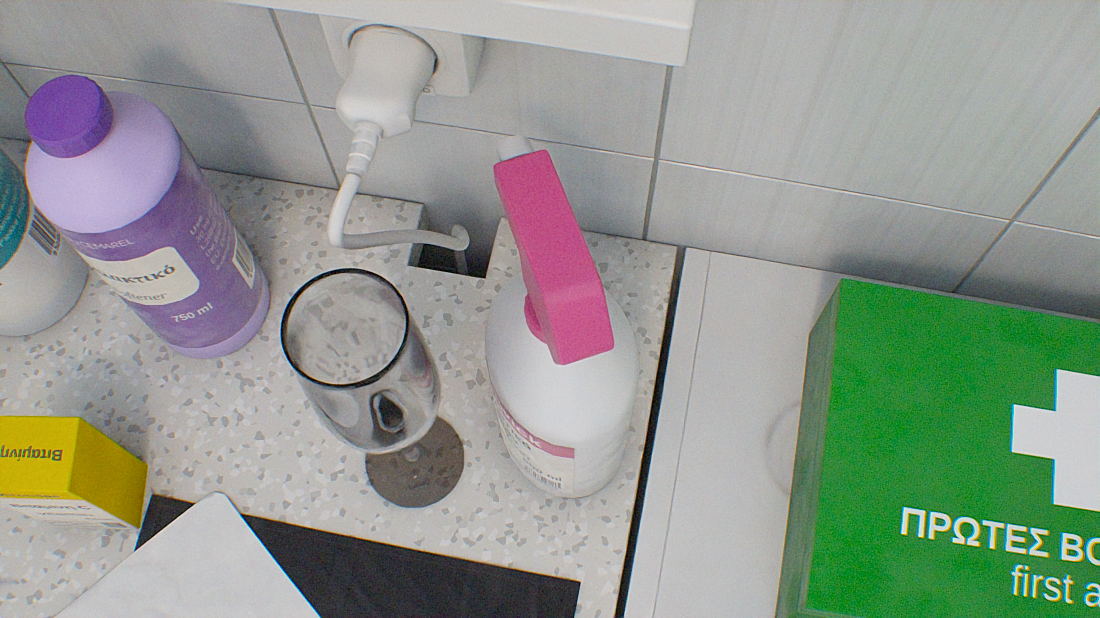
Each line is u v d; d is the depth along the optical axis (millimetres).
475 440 627
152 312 576
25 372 647
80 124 450
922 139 518
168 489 617
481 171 638
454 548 602
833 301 585
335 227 427
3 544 603
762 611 586
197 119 643
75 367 648
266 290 654
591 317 420
